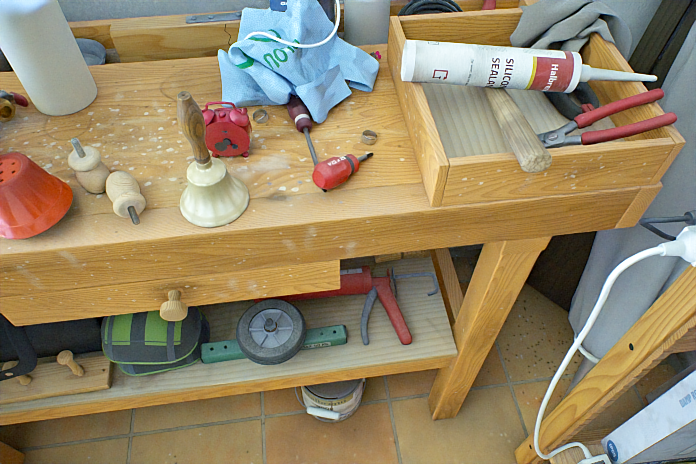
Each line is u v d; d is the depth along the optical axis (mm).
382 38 856
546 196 650
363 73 751
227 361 1003
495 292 833
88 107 741
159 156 685
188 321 947
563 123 718
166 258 639
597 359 1133
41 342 941
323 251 673
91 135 707
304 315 1063
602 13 732
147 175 665
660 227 940
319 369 996
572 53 649
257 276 702
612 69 710
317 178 629
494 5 914
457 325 1009
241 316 972
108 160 680
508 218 672
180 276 674
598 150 598
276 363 933
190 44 865
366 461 1277
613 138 634
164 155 686
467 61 635
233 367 996
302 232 636
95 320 926
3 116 716
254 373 990
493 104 652
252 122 725
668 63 1021
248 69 670
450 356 1026
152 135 708
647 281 990
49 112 724
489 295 838
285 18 735
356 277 1054
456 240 695
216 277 690
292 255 671
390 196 648
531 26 761
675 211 913
